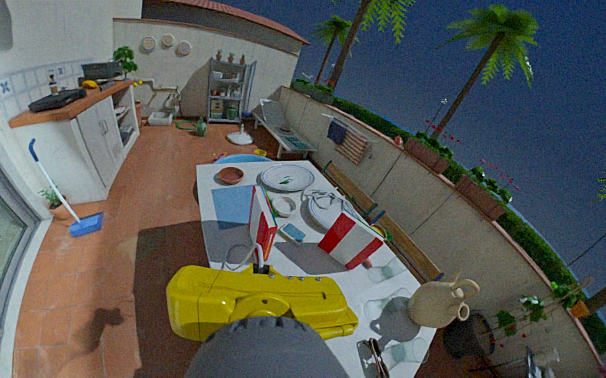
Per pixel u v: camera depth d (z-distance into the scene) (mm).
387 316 435
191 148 2033
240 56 2479
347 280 515
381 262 623
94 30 705
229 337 64
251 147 2593
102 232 783
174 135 2154
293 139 2589
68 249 548
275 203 691
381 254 661
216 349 56
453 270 1174
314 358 57
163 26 1456
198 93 2552
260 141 2885
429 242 1387
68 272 468
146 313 611
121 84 1105
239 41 2267
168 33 1574
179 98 2301
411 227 1548
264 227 371
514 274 710
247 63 2641
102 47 964
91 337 344
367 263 579
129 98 1440
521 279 654
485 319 823
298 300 148
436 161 1282
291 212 651
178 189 1421
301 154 2986
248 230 553
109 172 1036
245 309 120
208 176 693
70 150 583
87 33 625
